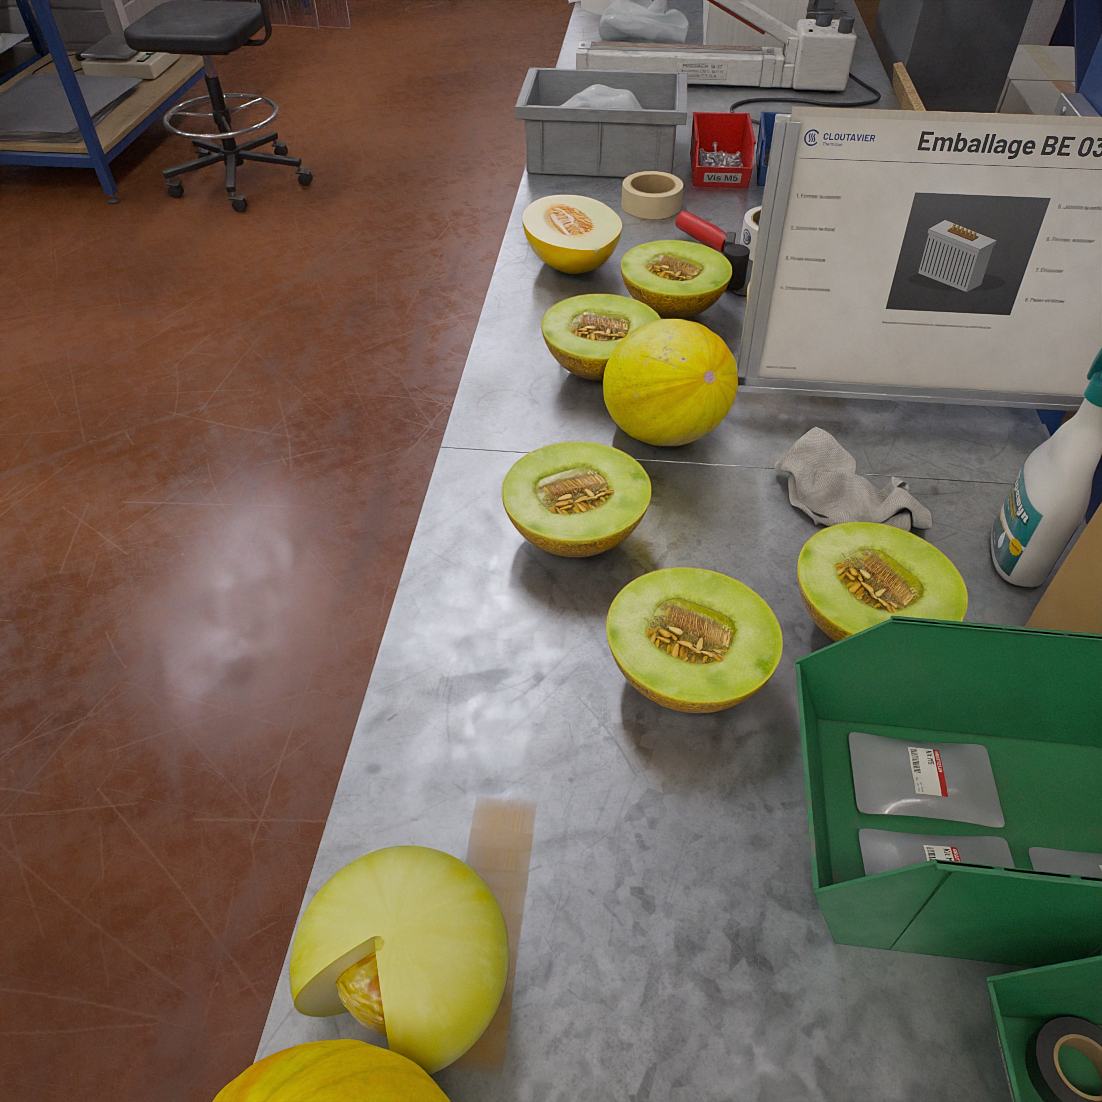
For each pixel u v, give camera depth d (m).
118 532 2.210
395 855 0.619
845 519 0.961
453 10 5.233
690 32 2.184
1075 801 0.745
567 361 1.113
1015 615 0.892
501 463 1.057
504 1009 0.638
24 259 3.175
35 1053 1.401
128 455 2.417
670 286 1.205
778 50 1.901
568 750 0.786
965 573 0.932
